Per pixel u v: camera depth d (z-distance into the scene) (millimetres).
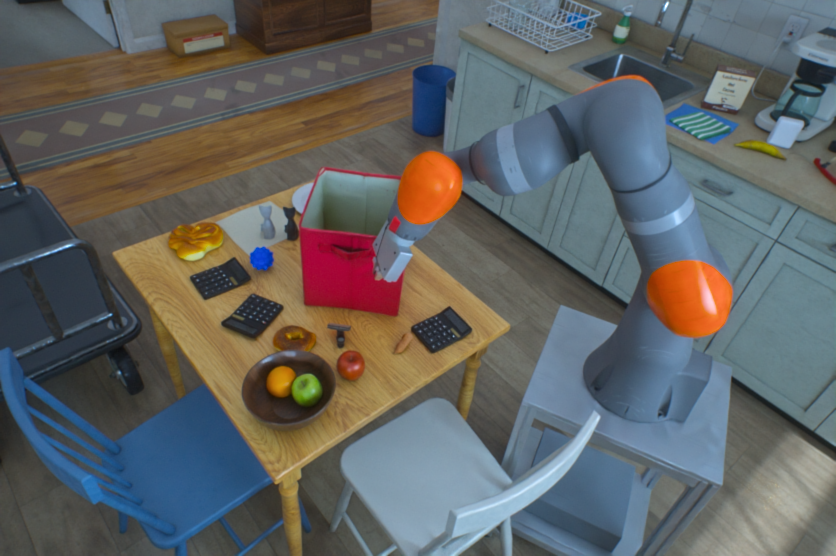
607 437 1449
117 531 1923
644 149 1021
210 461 1630
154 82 4082
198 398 1770
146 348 2451
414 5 5551
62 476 1149
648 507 2123
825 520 2153
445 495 1610
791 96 2147
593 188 2611
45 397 1399
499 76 2771
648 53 2738
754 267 2208
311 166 3514
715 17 2556
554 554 1976
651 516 2100
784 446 2357
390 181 1674
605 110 1049
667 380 1423
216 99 3984
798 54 2102
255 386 1411
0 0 4783
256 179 3372
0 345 2053
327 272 1562
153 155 3457
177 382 2143
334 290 1607
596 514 1821
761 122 2271
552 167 1143
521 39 2768
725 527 2097
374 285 1579
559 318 1720
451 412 1800
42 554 1864
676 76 2586
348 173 1669
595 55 2693
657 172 1058
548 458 1442
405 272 1796
